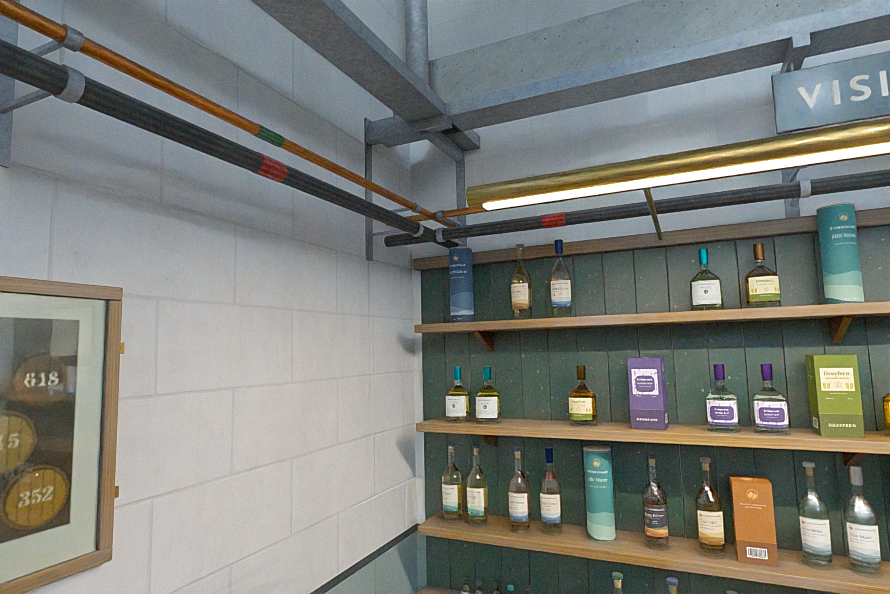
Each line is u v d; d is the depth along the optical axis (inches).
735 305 69.80
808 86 59.57
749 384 68.36
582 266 78.79
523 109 74.40
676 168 42.35
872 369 63.10
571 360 78.31
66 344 39.86
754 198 62.64
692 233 71.60
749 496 61.83
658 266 74.26
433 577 84.75
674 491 71.03
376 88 67.39
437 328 78.89
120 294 43.45
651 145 76.71
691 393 71.15
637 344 74.58
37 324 38.17
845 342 64.43
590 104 81.04
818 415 60.16
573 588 75.50
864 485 62.50
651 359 67.93
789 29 58.43
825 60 68.39
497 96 72.85
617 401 75.08
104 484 41.28
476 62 88.04
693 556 63.76
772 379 62.71
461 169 89.19
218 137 43.64
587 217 70.73
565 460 77.47
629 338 75.10
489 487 82.04
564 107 74.10
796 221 66.59
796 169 63.37
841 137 37.72
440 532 75.95
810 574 58.04
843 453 63.41
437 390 87.21
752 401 68.06
